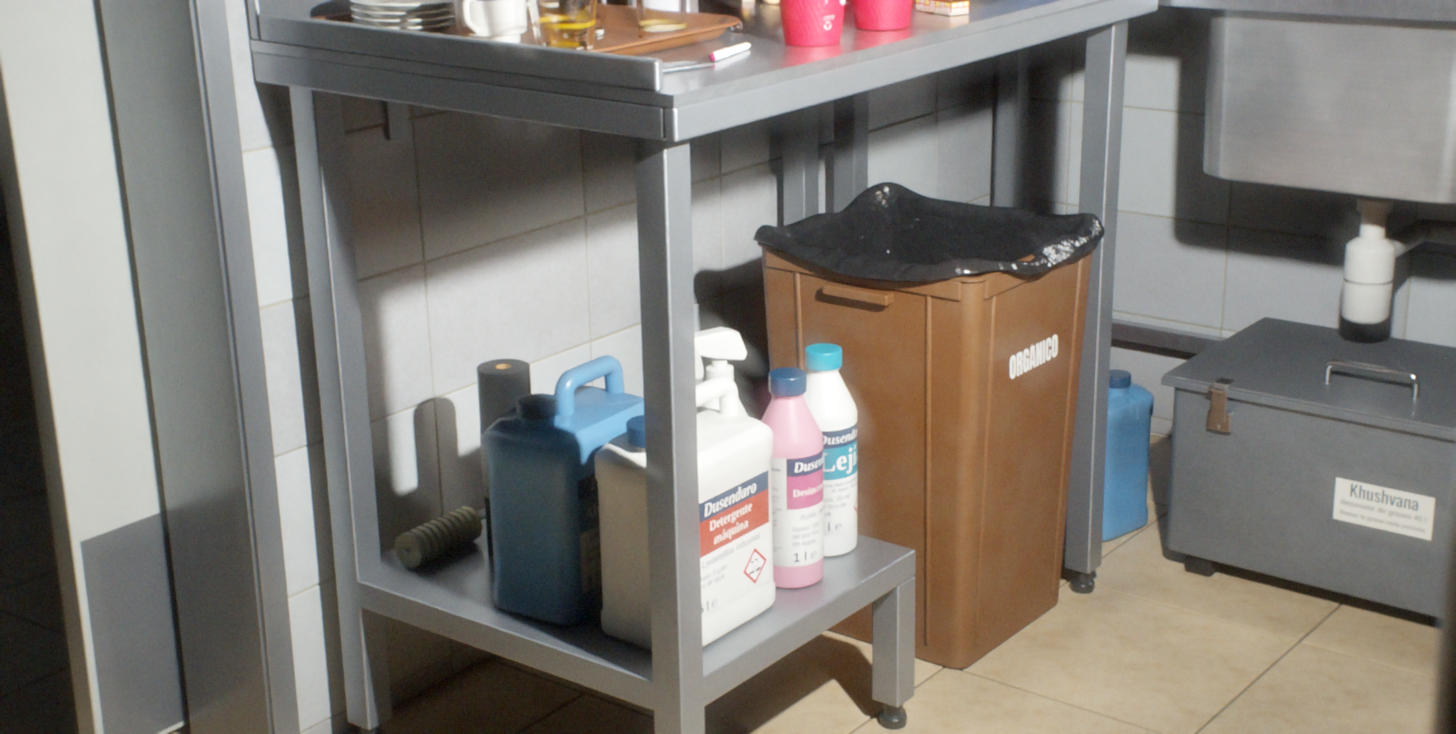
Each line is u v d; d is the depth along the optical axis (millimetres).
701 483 2084
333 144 2189
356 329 2266
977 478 2509
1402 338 3148
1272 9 2509
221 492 2301
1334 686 2557
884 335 2501
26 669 2672
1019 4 2349
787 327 2596
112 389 2302
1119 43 2578
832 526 2364
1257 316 3285
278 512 2309
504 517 2206
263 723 2374
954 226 2746
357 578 2341
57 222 2206
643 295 1935
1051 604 2773
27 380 3859
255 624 2331
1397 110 2526
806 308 2566
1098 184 2631
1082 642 2682
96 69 2211
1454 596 458
